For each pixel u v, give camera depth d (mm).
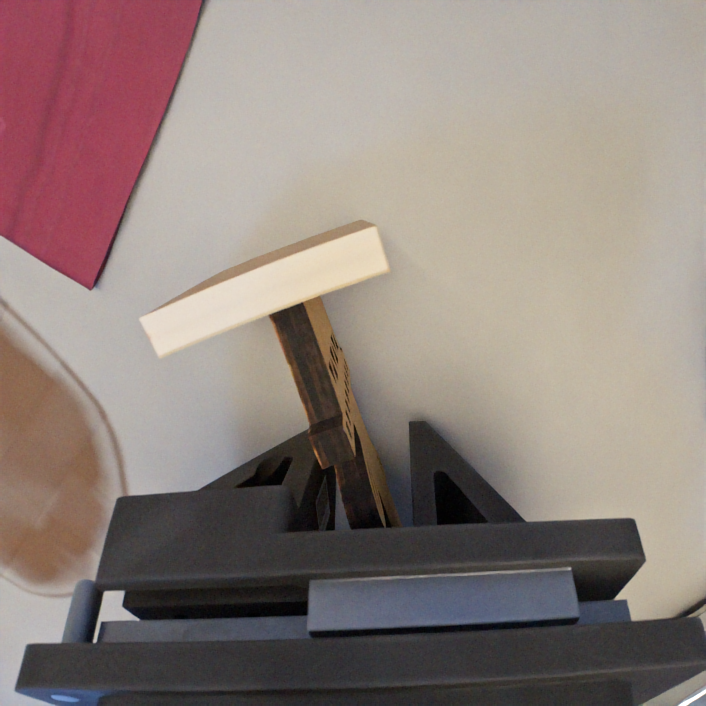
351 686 65
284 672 65
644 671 67
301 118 100
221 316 67
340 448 86
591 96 103
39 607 154
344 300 121
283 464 107
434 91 100
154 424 130
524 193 112
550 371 134
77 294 112
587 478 151
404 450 141
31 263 107
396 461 143
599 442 145
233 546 74
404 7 92
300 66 95
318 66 96
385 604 73
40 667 65
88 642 74
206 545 75
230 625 77
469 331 127
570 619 72
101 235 104
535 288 123
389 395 134
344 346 126
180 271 113
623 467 150
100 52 89
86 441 130
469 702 67
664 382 138
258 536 75
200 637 76
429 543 74
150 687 64
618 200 114
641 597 175
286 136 102
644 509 158
